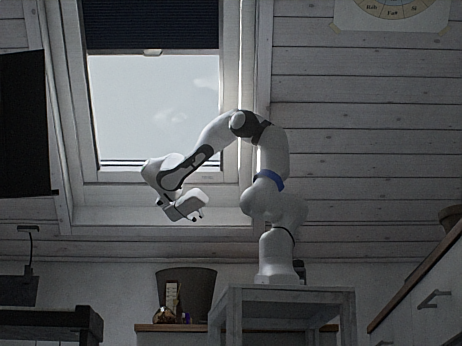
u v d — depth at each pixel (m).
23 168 1.731
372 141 3.024
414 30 2.722
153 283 3.377
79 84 2.948
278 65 2.812
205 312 3.081
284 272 2.412
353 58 2.795
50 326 2.597
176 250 3.373
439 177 3.143
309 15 2.691
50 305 3.328
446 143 3.032
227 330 2.220
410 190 3.178
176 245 3.355
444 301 1.726
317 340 2.653
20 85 1.734
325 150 3.049
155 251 3.376
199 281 3.094
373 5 2.662
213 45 2.870
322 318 2.502
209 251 3.378
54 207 3.218
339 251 3.386
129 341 3.273
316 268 3.414
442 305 1.742
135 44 2.868
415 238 3.345
